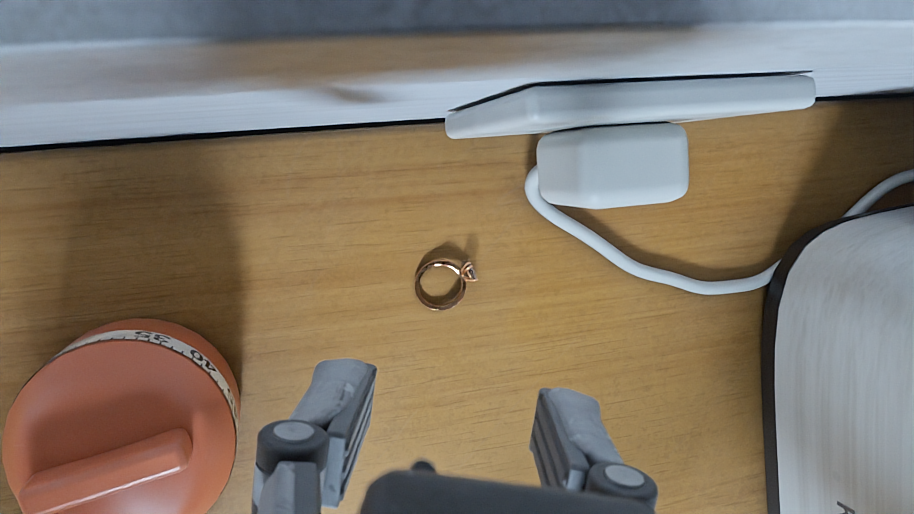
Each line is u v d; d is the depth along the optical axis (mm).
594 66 99
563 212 289
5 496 245
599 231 294
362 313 272
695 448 320
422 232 274
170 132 235
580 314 296
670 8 71
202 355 232
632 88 163
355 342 272
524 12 67
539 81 159
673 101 166
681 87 167
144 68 70
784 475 309
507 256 284
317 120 235
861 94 324
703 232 307
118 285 247
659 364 309
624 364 305
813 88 176
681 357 312
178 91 91
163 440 199
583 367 299
